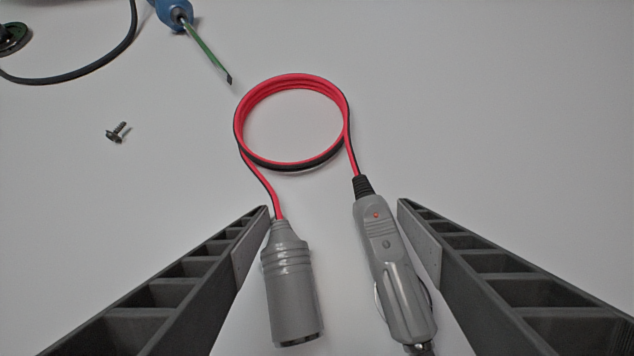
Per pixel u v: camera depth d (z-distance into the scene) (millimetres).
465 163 149
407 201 124
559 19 195
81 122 193
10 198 168
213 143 172
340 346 114
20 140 190
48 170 175
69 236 151
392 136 162
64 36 248
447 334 113
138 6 260
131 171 168
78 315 131
